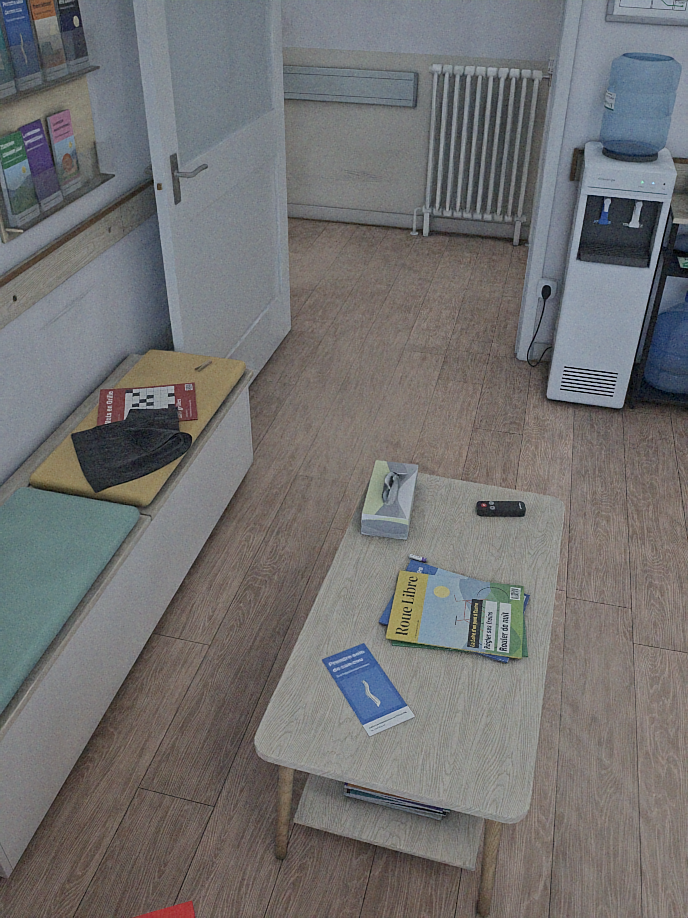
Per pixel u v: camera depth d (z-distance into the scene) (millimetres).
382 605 1813
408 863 1756
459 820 1658
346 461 2985
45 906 1666
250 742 2005
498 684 1636
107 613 1946
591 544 2621
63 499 2036
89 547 1890
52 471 2132
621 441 3109
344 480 2890
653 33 2803
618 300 3016
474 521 2054
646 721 2062
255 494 2820
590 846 1788
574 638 2293
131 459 2157
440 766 1481
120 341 2704
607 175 2776
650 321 3077
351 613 1793
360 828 1643
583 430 3169
